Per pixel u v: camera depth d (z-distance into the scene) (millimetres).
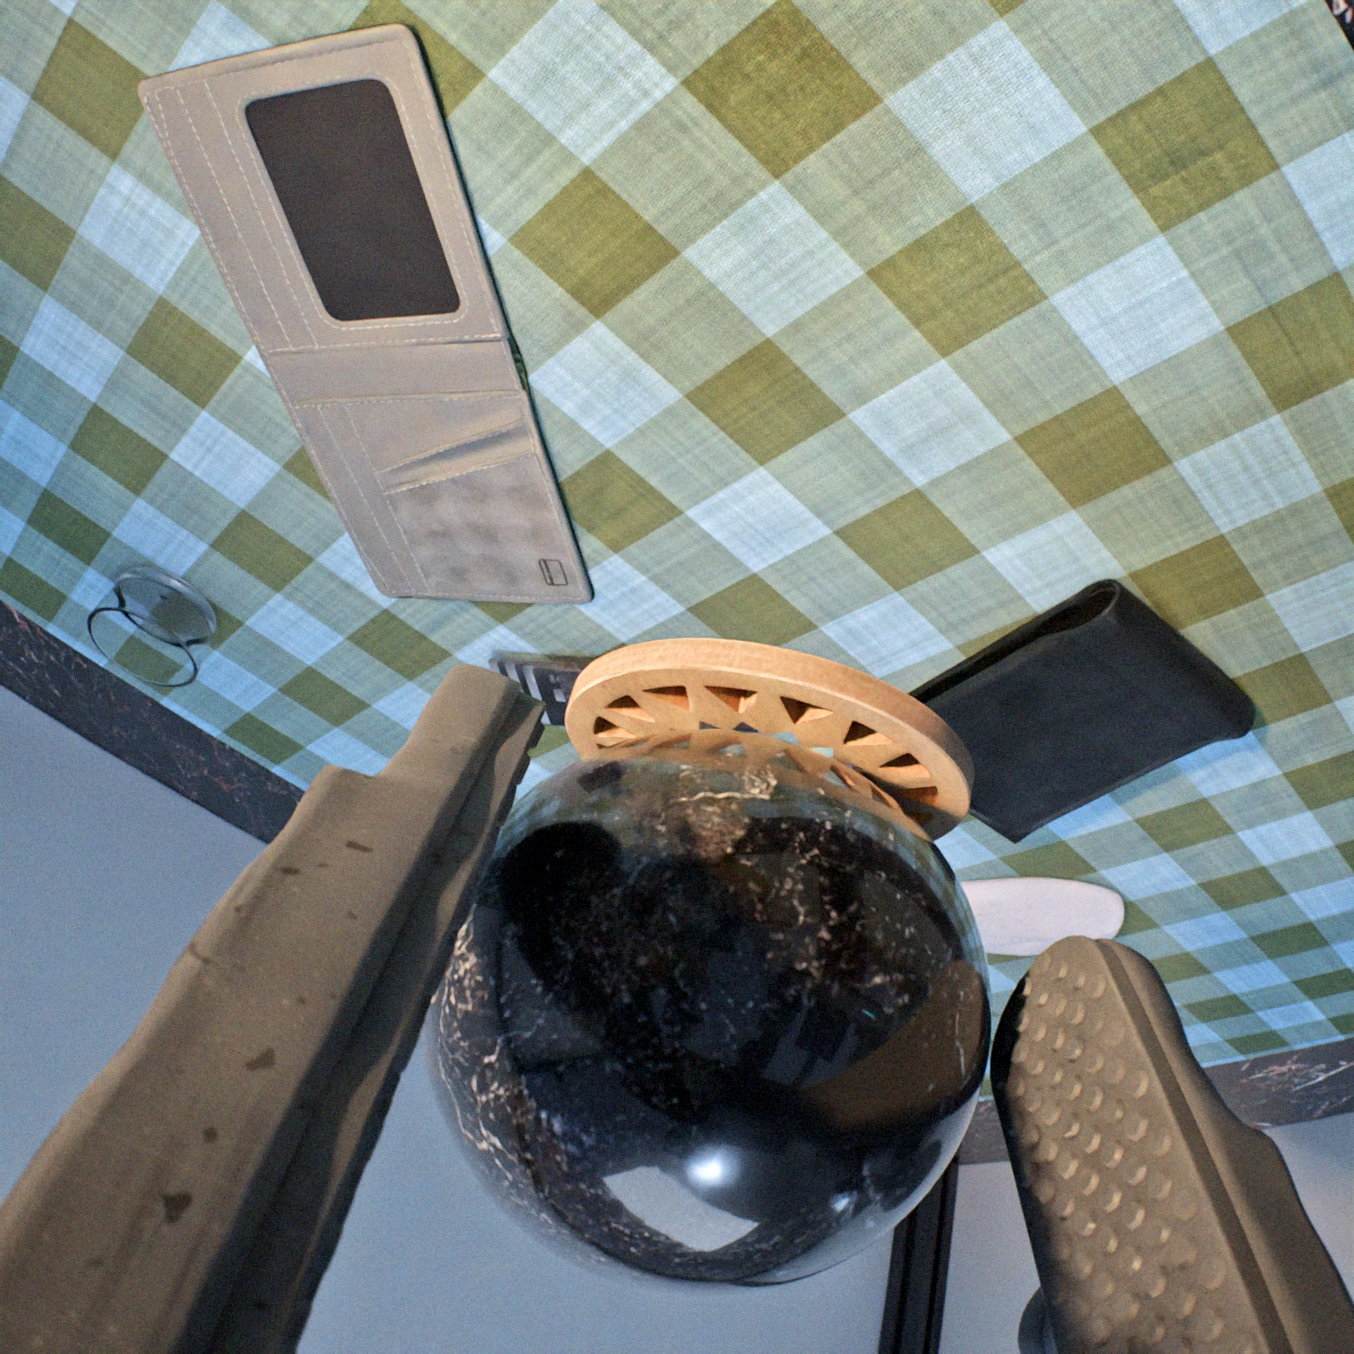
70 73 268
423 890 80
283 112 271
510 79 258
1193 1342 77
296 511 406
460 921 83
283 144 279
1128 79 228
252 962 65
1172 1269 85
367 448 368
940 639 396
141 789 617
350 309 322
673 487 362
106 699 560
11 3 250
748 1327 784
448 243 297
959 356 300
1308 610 347
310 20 251
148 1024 57
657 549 387
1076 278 273
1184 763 426
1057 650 363
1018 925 541
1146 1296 86
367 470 378
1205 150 236
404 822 85
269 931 68
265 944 66
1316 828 445
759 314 303
